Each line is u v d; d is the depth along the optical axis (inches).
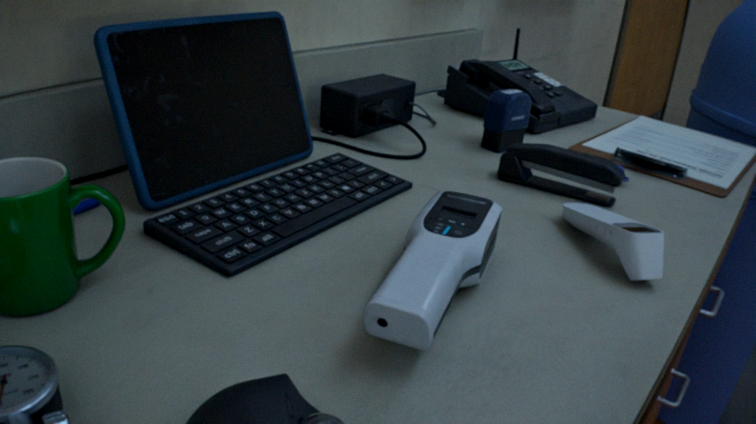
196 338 16.72
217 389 14.97
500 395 15.65
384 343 17.22
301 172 27.00
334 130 34.66
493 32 53.65
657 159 31.93
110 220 22.62
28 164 17.70
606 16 76.92
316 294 19.23
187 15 28.55
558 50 67.30
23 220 15.55
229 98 26.24
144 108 22.94
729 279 49.24
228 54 26.25
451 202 21.20
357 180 27.16
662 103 120.97
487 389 15.82
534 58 62.69
